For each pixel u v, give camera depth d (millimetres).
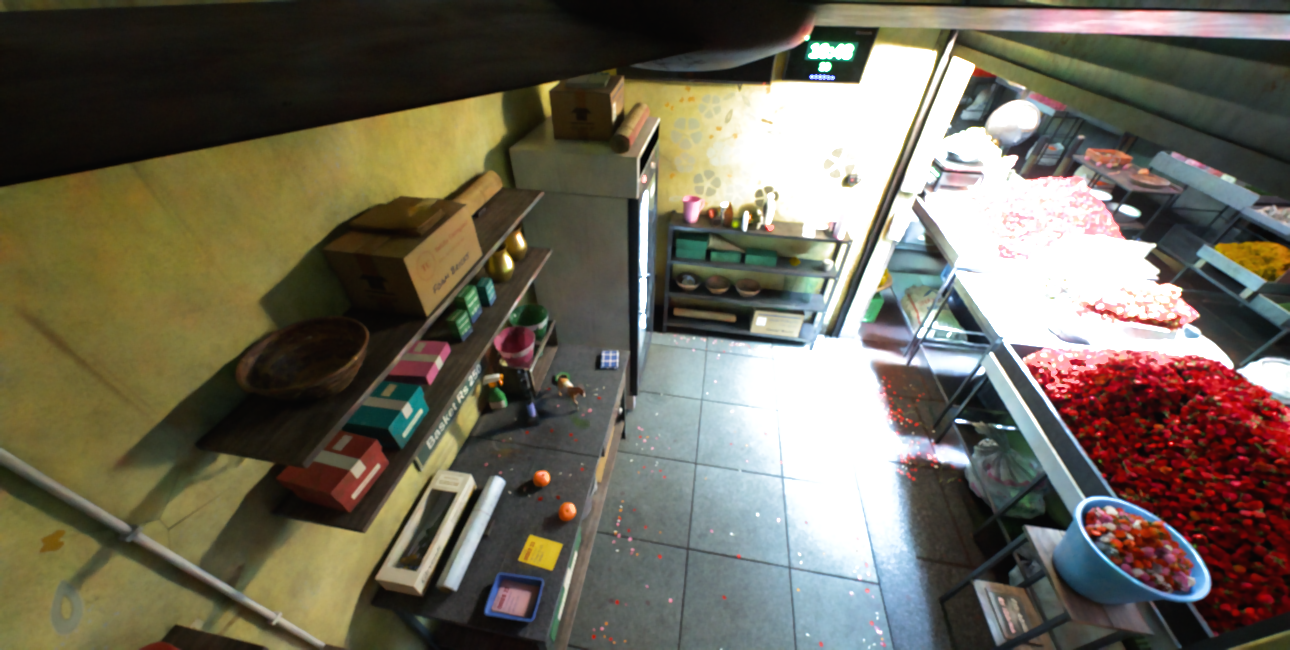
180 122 121
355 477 1100
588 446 2026
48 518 716
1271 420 1573
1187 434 1652
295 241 1086
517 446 2023
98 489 774
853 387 3391
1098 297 2405
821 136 2843
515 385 2219
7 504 671
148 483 846
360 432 1224
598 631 2140
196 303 889
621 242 2272
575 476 1907
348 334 1099
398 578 1486
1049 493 2588
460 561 1565
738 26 254
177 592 920
